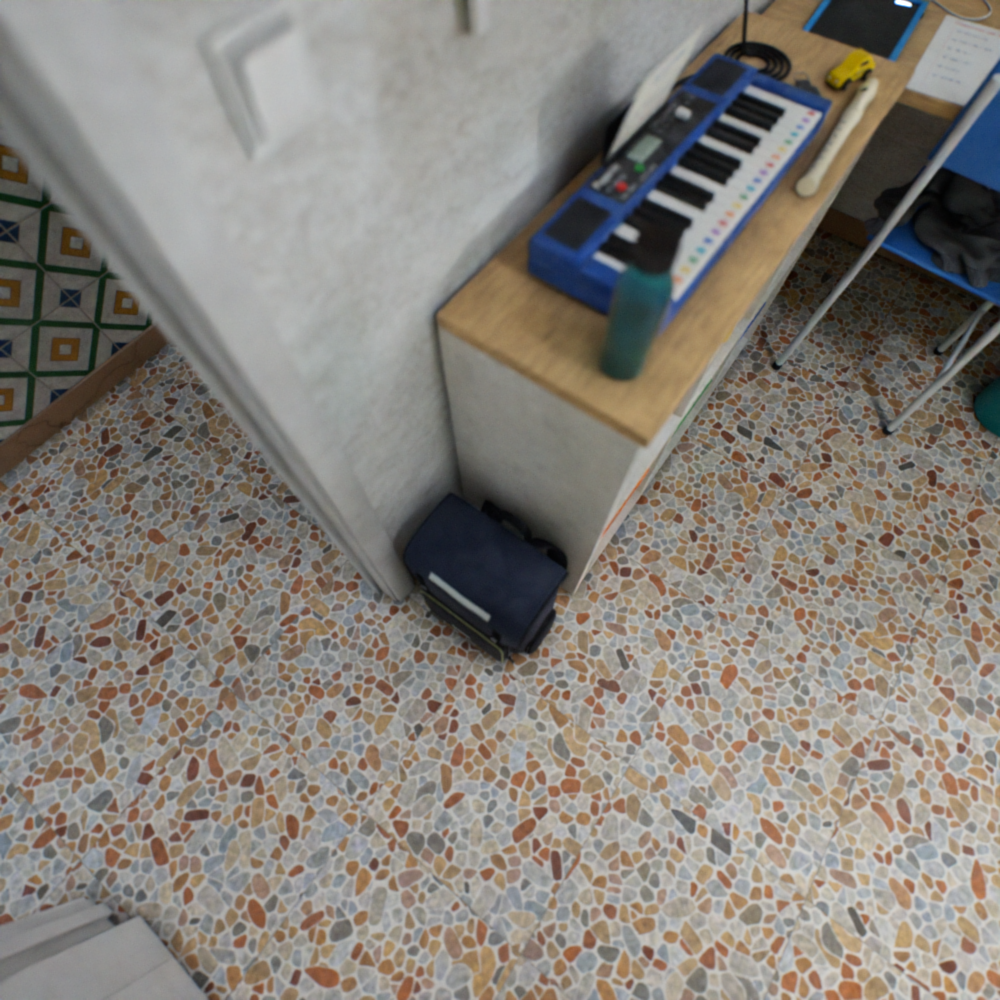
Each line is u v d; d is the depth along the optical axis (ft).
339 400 2.317
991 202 4.103
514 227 2.729
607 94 2.765
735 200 2.546
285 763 3.970
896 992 3.437
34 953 3.005
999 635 4.352
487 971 3.478
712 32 3.421
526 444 2.918
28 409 4.825
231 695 4.162
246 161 1.417
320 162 1.601
